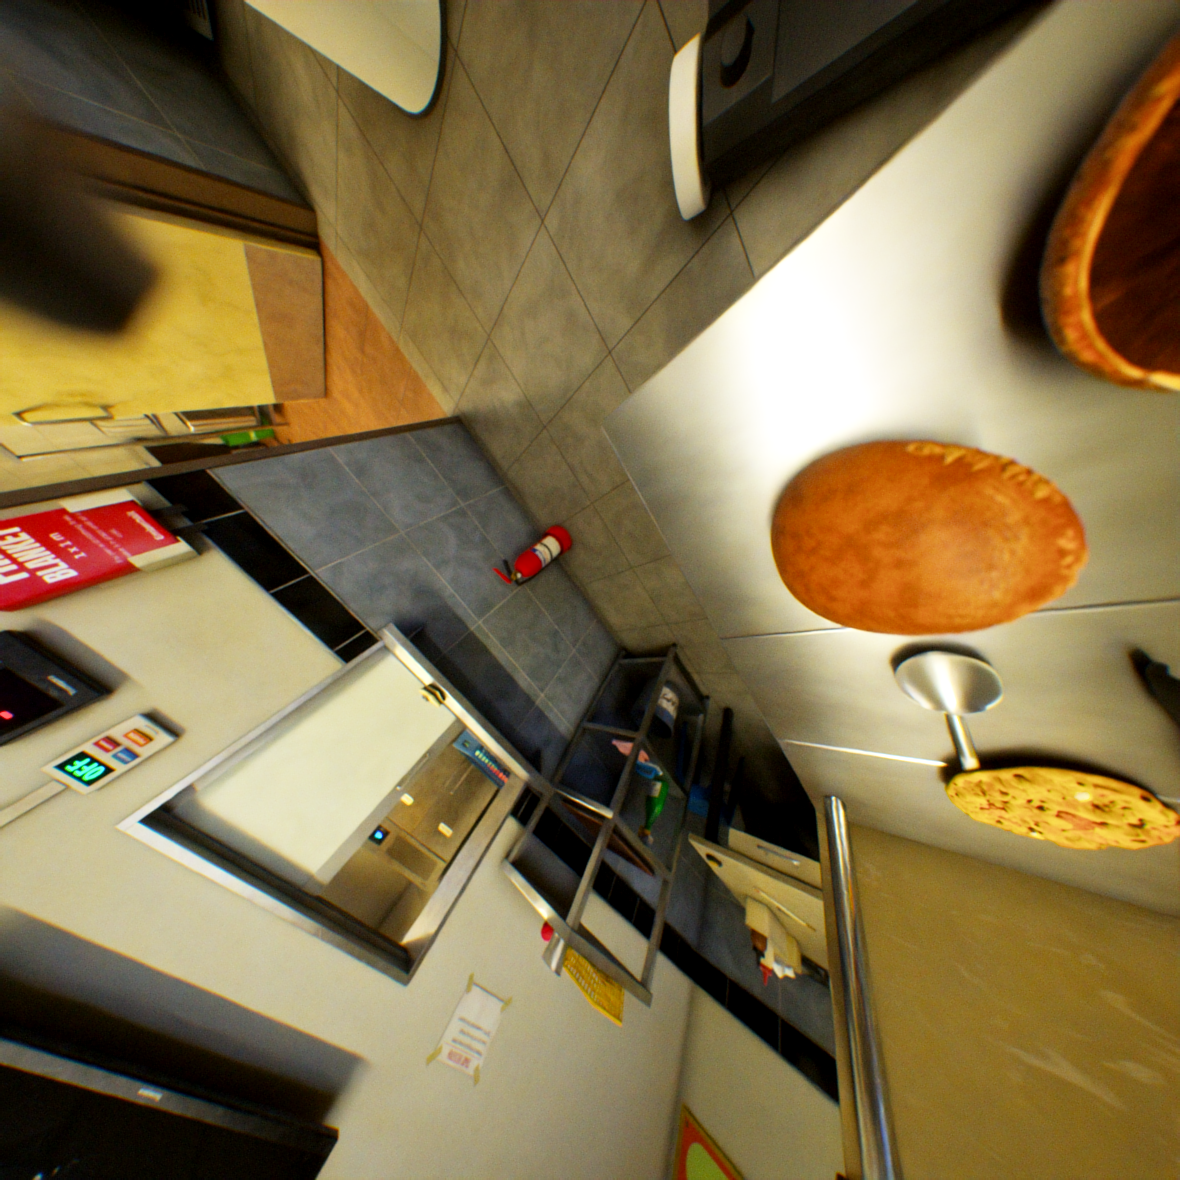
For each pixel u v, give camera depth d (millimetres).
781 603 237
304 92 940
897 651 212
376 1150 713
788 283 140
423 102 781
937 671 204
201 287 1128
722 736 1527
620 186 704
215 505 785
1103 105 89
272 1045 649
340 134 957
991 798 221
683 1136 1257
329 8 588
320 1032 699
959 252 113
